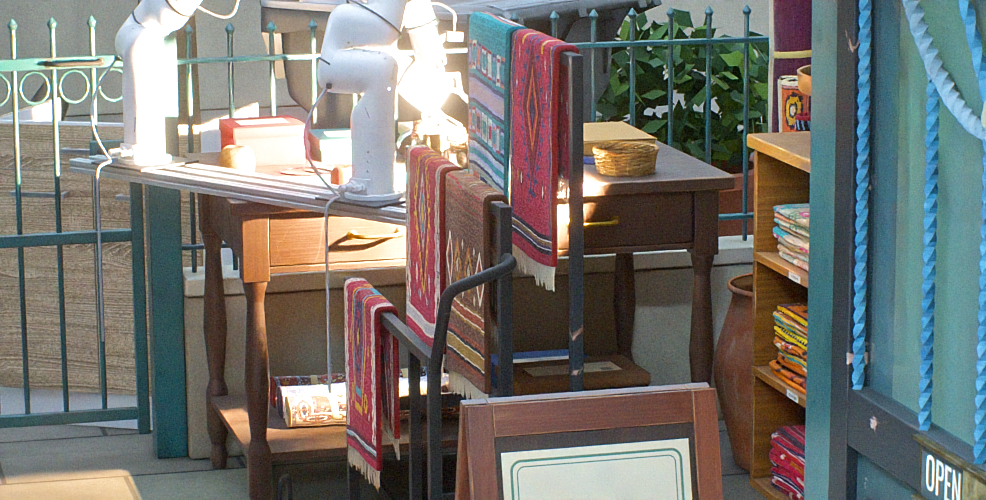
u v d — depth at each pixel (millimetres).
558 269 6887
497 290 4787
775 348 6152
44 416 6682
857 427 3545
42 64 6523
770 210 6087
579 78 4639
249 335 5993
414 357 5403
